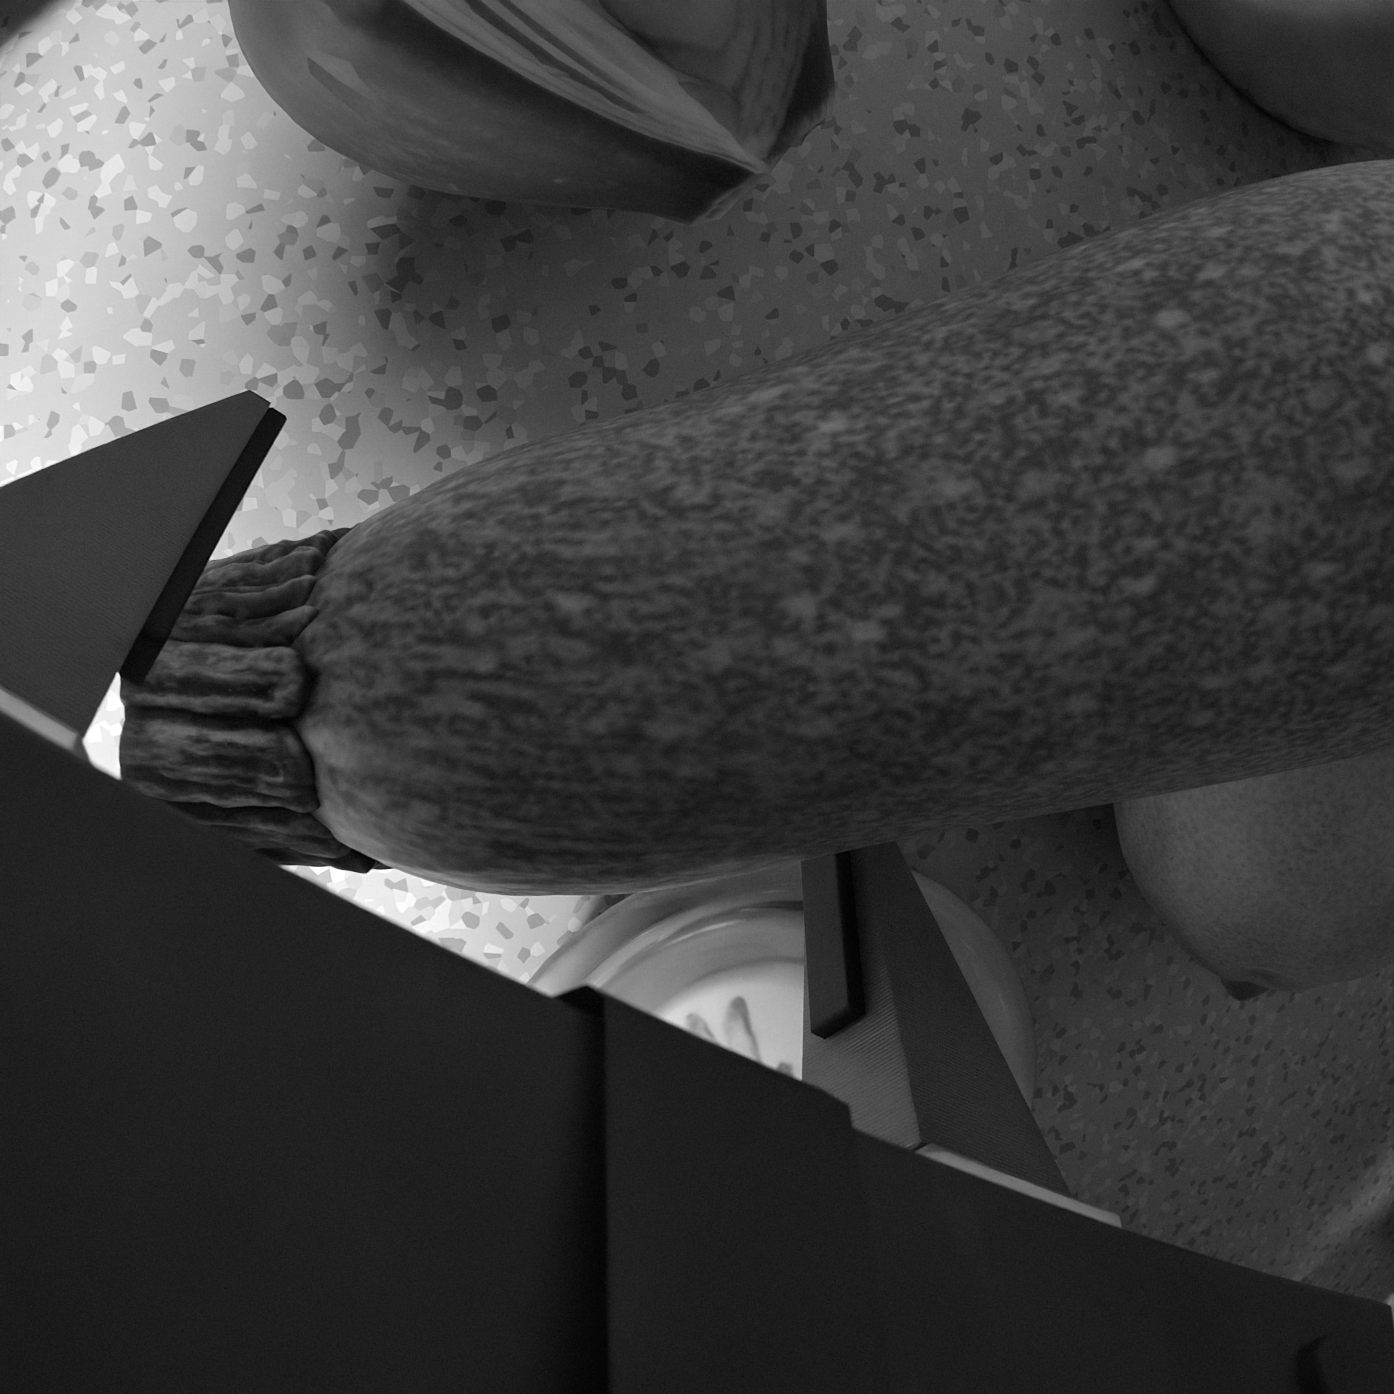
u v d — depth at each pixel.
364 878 0.178
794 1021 0.197
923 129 0.185
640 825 0.091
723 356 0.182
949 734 0.088
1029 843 0.216
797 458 0.088
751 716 0.087
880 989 0.106
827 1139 0.052
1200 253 0.088
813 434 0.089
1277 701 0.088
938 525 0.085
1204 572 0.083
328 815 0.097
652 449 0.092
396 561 0.093
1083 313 0.088
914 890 0.120
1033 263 0.098
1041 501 0.084
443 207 0.164
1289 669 0.086
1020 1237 0.058
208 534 0.089
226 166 0.153
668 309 0.178
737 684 0.087
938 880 0.211
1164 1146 0.244
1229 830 0.166
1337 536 0.081
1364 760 0.155
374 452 0.168
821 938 0.113
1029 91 0.190
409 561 0.092
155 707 0.098
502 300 0.170
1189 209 0.095
